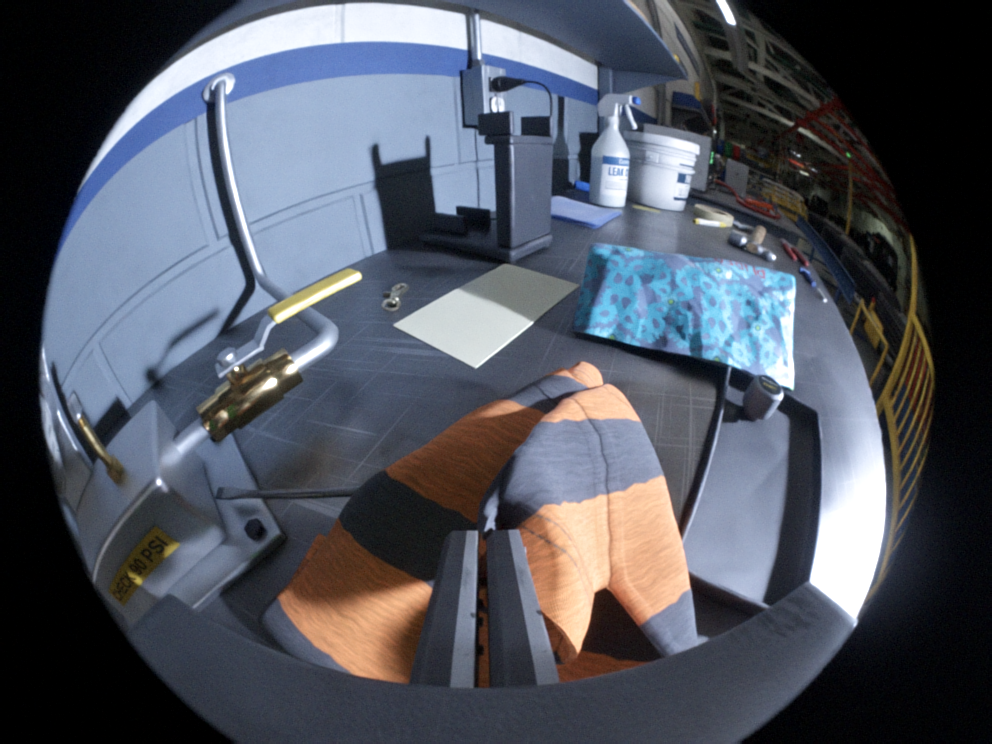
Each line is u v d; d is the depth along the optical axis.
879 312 0.822
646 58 0.433
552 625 0.079
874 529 0.069
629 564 0.098
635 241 0.448
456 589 0.053
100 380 0.164
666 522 0.114
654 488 0.125
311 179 0.316
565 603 0.068
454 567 0.061
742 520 0.124
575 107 0.647
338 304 0.324
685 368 0.221
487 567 0.065
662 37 0.823
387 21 0.237
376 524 0.113
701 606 0.099
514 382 0.219
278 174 0.279
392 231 0.450
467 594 0.051
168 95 0.081
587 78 0.622
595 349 0.243
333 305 0.323
